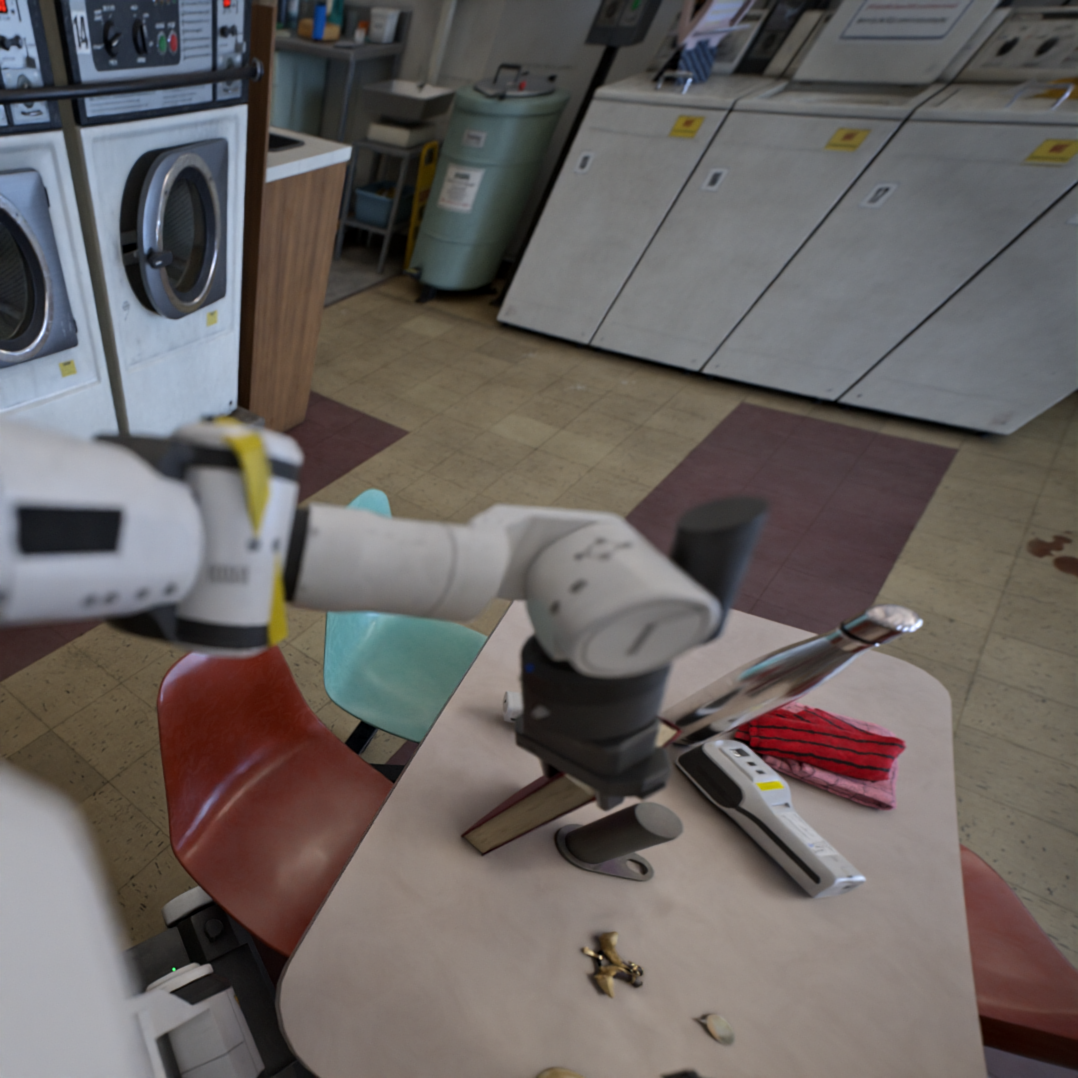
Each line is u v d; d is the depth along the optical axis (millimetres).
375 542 299
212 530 267
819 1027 571
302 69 3954
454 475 2554
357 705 1144
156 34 1404
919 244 2513
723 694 686
